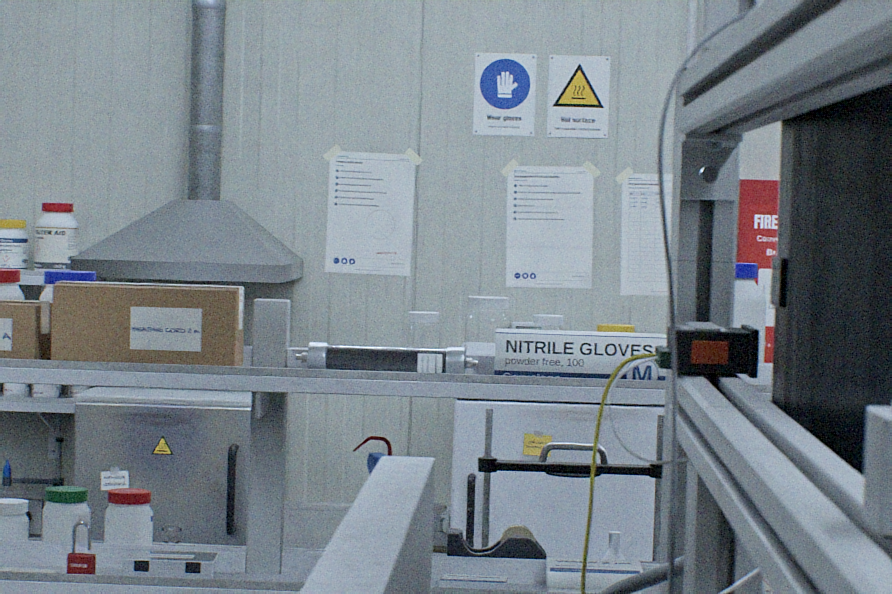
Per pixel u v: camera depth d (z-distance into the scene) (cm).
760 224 539.7
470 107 553.8
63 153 558.1
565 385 314.3
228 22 555.3
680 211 162.6
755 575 137.8
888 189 127.9
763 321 335.3
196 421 498.5
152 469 499.3
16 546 332.3
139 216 557.9
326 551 120.2
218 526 499.2
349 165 555.3
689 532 138.7
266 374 315.9
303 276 556.9
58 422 559.3
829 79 92.0
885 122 127.9
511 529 336.6
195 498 499.2
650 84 551.9
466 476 490.3
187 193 549.3
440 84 553.8
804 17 96.7
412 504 140.1
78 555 322.2
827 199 131.2
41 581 318.3
